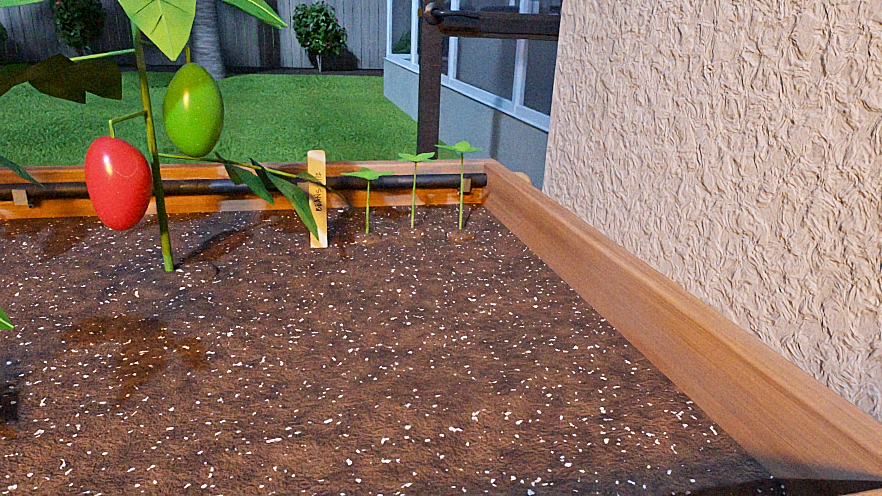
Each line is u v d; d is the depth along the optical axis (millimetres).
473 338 448
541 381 393
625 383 399
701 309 385
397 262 567
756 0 445
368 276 543
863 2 365
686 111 528
